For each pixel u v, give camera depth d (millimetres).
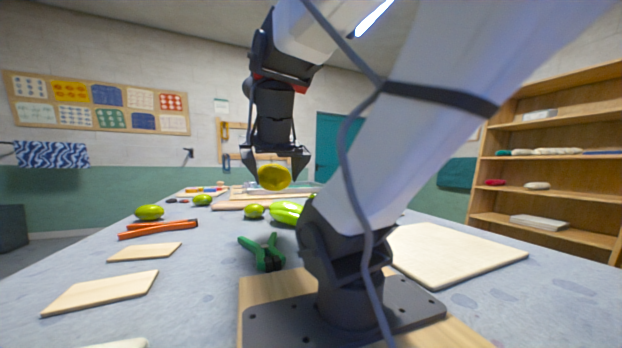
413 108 102
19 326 188
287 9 189
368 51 2309
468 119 96
